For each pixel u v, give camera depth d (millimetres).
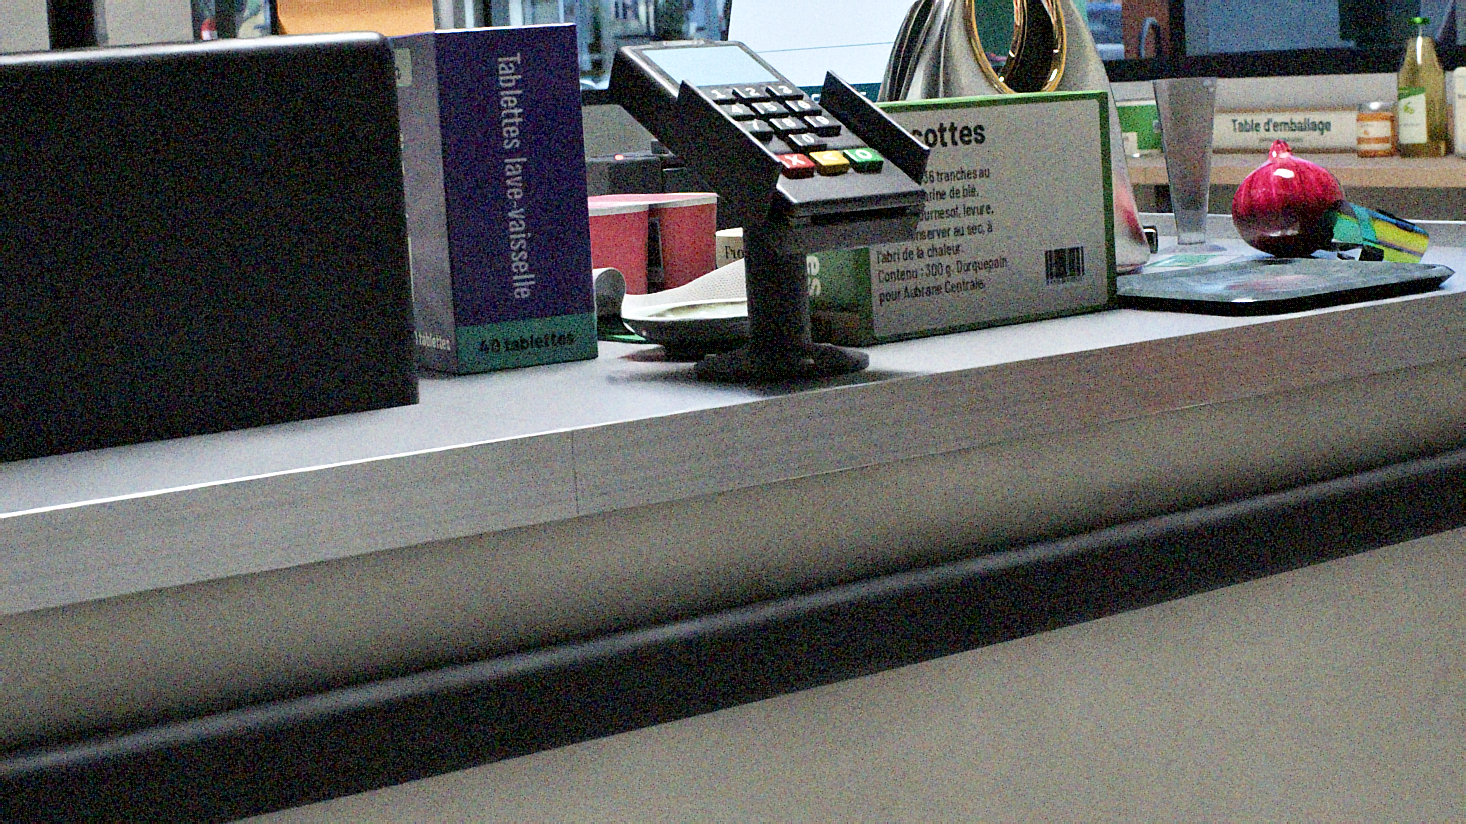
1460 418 1427
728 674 1099
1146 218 1969
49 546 933
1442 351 1394
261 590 999
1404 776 1423
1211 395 1286
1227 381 1293
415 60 1292
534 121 1297
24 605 929
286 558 991
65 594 938
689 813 1129
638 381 1215
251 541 982
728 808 1142
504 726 1035
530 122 1296
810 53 2129
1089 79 1621
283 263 1139
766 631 1109
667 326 1290
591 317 1323
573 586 1085
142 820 944
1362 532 1338
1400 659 1412
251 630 998
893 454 1166
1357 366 1352
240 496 978
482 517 1042
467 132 1279
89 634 957
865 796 1188
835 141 1199
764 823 1154
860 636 1140
